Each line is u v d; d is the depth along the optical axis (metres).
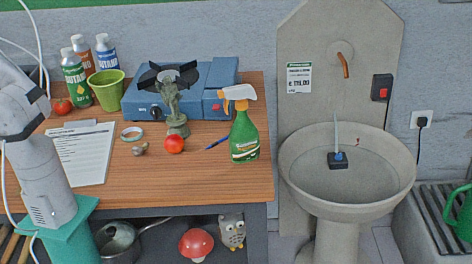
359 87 1.634
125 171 1.179
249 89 1.074
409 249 1.855
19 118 0.817
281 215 2.018
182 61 1.611
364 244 2.036
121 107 1.335
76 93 1.429
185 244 1.576
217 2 1.486
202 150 1.238
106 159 1.221
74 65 1.378
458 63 1.629
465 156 1.885
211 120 1.363
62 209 0.971
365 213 1.367
